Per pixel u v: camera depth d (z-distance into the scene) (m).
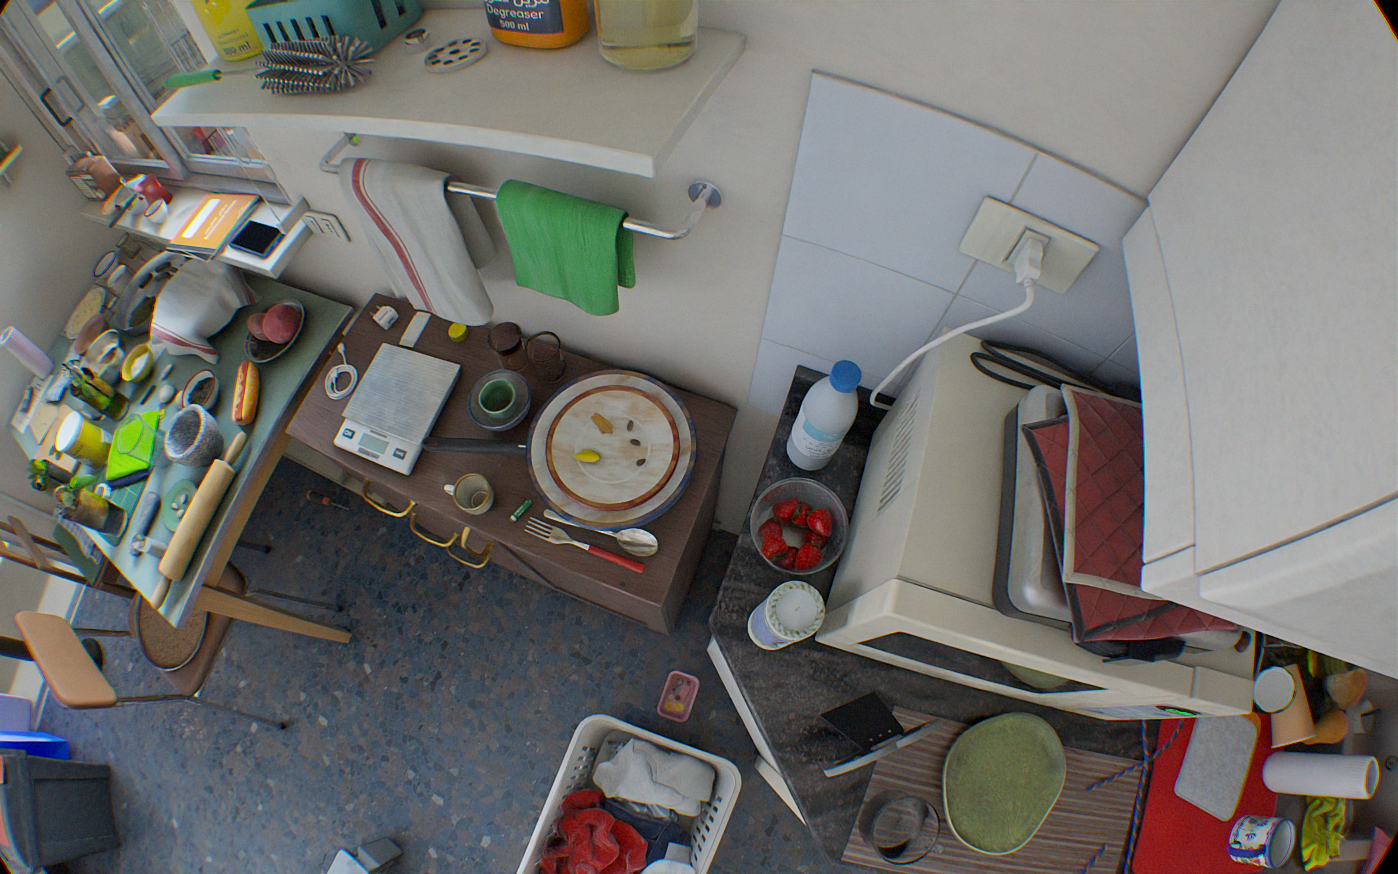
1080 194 0.387
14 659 1.269
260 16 0.352
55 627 0.764
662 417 0.850
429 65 0.371
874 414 0.788
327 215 0.862
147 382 1.020
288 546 1.606
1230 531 0.204
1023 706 0.644
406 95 0.361
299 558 1.591
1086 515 0.381
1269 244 0.203
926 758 0.620
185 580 0.826
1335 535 0.136
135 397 1.001
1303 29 0.154
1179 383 0.279
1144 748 0.592
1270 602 0.176
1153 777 0.576
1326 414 0.153
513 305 0.944
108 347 1.027
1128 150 0.336
